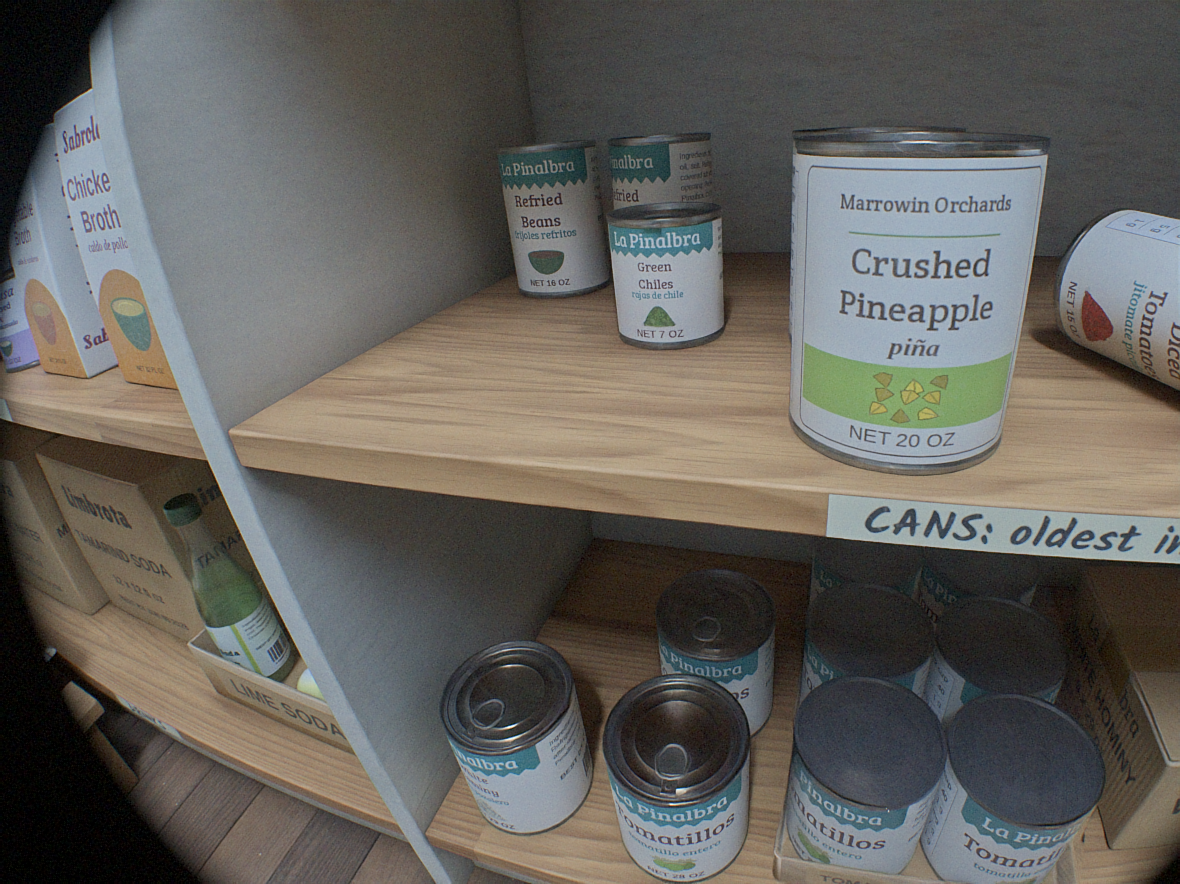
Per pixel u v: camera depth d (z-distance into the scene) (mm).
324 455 268
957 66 467
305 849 522
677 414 269
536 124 574
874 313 195
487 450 249
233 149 272
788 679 568
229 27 258
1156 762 347
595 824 449
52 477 578
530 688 444
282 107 298
